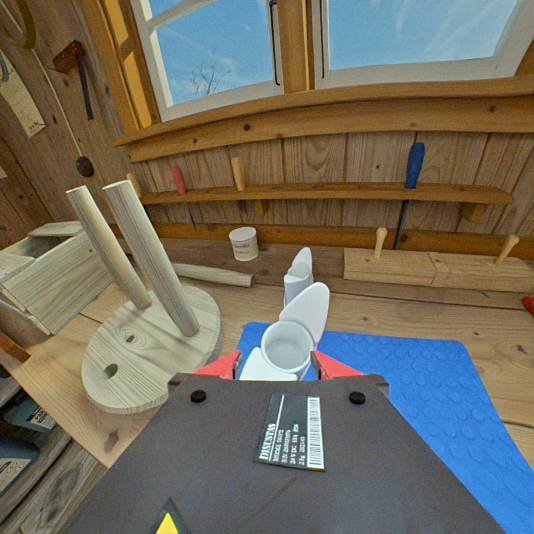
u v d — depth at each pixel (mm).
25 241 534
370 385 77
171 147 536
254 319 389
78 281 458
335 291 423
